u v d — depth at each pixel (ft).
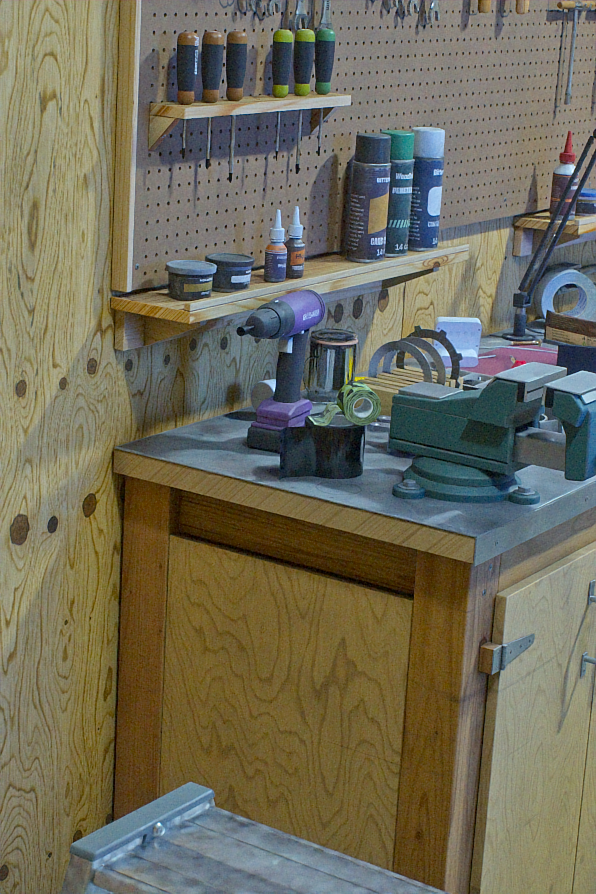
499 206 12.477
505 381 8.809
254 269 10.327
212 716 9.724
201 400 10.207
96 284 9.274
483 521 8.740
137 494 9.704
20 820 9.591
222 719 9.691
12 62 8.478
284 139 10.246
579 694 9.877
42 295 8.954
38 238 8.852
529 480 9.442
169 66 9.289
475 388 10.908
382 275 10.572
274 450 9.653
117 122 9.149
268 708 9.511
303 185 10.483
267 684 9.486
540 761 9.615
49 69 8.691
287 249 10.091
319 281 10.037
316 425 9.233
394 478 9.340
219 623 9.582
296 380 9.712
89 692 9.871
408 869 9.203
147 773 10.030
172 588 9.710
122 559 9.888
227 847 6.548
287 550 9.348
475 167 12.099
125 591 9.874
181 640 9.743
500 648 8.932
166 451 9.576
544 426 9.946
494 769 9.159
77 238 9.087
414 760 9.061
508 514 8.868
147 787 10.049
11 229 8.685
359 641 9.124
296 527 9.291
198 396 10.177
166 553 9.674
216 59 9.323
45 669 9.524
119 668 10.000
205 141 9.652
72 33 8.775
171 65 9.301
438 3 11.186
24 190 8.708
